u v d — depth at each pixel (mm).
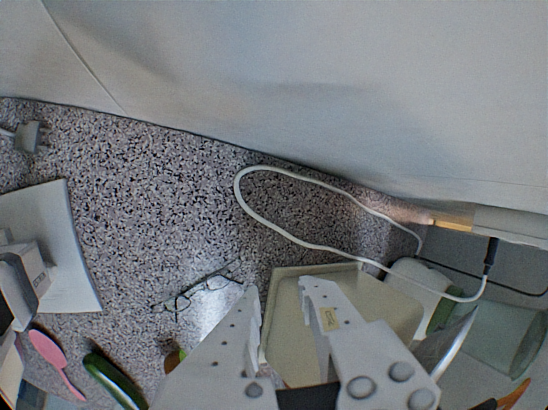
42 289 93
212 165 225
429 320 272
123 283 187
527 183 71
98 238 172
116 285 182
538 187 65
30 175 122
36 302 74
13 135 94
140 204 193
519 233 131
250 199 249
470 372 239
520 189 86
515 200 113
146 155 192
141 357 193
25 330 92
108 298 177
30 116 112
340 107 86
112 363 170
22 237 110
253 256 257
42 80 71
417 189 232
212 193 228
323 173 293
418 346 134
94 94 111
